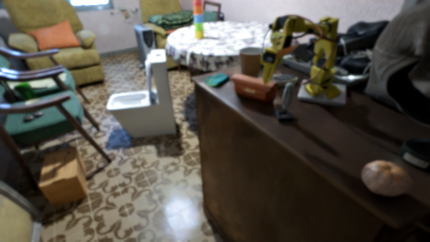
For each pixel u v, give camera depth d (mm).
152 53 1998
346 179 530
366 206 480
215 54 1788
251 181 869
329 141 639
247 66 953
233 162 948
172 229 1448
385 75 672
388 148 610
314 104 802
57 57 2840
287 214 737
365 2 1780
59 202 1613
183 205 1586
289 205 713
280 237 818
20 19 3111
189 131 2277
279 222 793
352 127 687
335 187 539
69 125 1673
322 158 586
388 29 703
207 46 1982
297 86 919
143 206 1592
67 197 1619
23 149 2152
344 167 559
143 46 3227
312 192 609
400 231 583
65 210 1596
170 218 1510
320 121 718
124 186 1743
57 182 1531
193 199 1622
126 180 1790
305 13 2184
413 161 554
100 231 1458
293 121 722
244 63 952
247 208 971
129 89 3101
